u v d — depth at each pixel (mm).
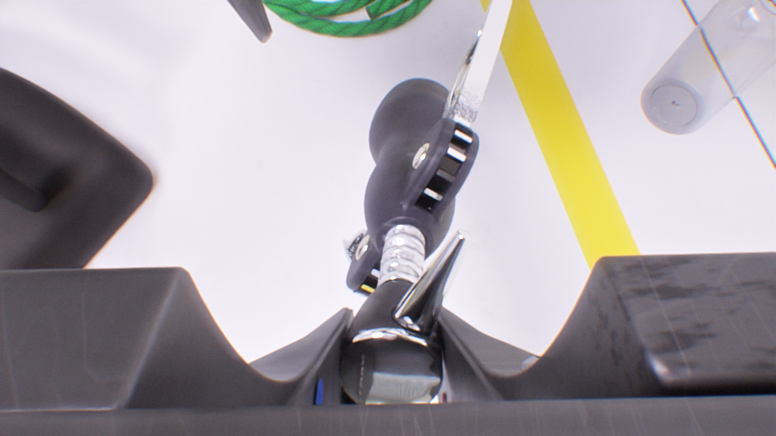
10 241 291
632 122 367
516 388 67
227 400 51
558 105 369
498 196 349
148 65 371
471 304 328
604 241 341
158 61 372
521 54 380
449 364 116
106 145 311
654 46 385
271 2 374
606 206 348
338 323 126
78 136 309
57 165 303
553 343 52
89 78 367
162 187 345
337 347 114
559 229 343
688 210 349
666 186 353
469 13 389
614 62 380
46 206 297
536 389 58
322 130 360
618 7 394
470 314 326
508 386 71
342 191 347
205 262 332
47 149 305
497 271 334
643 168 357
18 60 370
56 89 364
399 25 379
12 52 371
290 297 327
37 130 308
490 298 329
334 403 111
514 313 327
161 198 343
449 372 117
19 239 292
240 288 328
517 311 327
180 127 358
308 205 344
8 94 316
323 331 118
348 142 357
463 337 109
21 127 308
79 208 303
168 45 376
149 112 361
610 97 372
